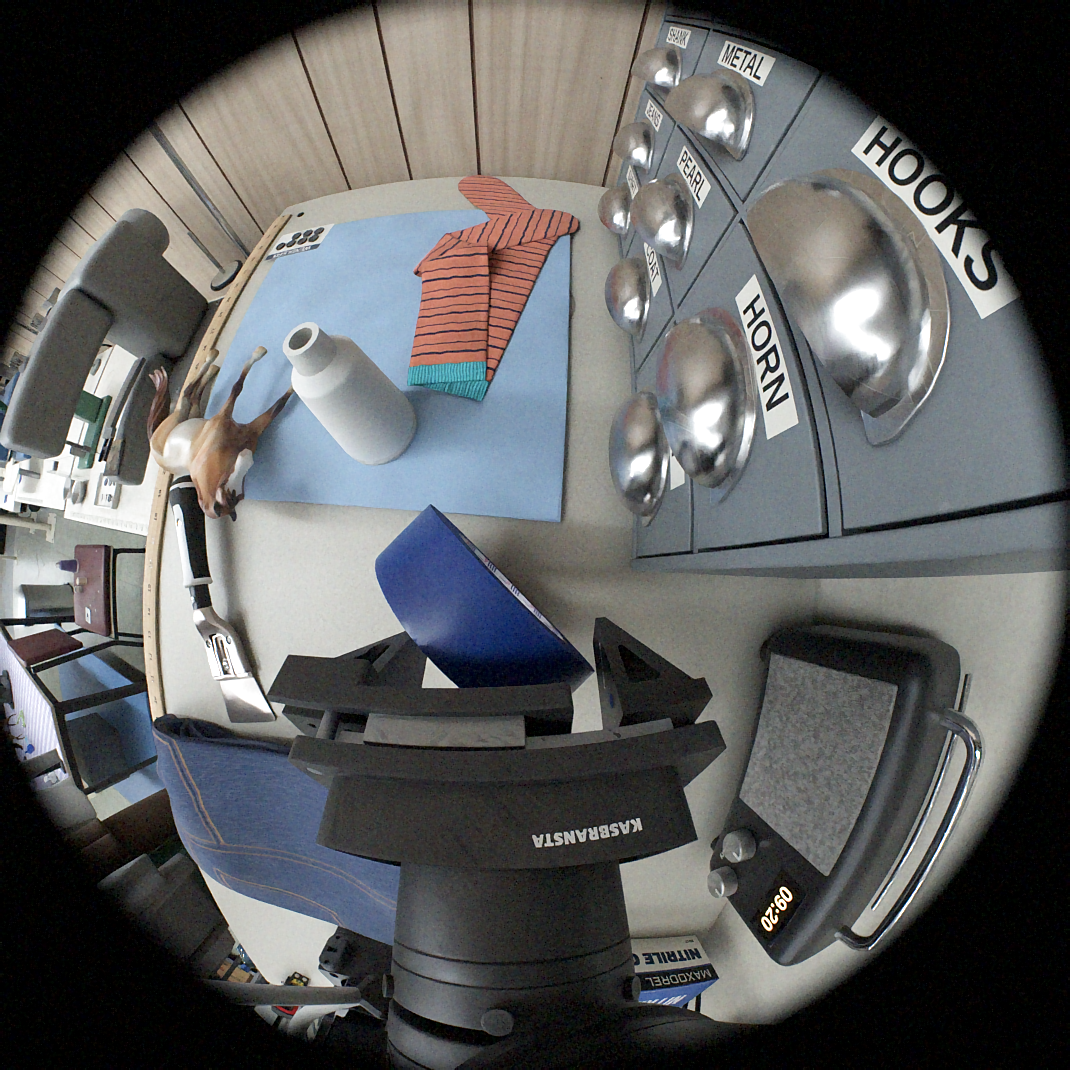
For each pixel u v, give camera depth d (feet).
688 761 0.188
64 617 2.661
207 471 0.575
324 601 0.714
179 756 0.470
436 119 0.646
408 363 0.773
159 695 0.627
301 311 0.790
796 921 0.231
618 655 0.360
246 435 0.665
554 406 0.771
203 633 0.629
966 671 0.258
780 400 0.278
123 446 0.850
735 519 0.371
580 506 0.761
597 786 0.180
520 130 0.718
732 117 0.167
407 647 0.372
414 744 0.210
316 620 0.708
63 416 0.459
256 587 0.709
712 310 0.386
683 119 0.214
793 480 0.267
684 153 0.344
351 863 0.519
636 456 0.613
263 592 0.708
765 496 0.313
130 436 0.882
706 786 0.687
